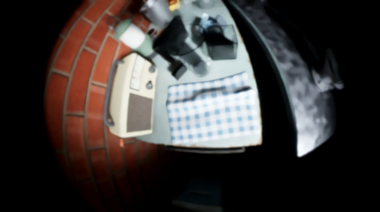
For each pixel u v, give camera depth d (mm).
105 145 225
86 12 111
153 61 376
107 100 191
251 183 806
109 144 238
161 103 327
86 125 175
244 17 291
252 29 283
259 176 793
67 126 115
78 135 143
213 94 251
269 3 231
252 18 256
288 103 211
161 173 460
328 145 426
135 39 263
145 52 329
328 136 108
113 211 130
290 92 193
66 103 120
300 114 173
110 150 235
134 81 239
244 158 907
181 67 280
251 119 229
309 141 145
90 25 150
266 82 948
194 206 331
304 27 167
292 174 548
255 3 257
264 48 264
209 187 501
